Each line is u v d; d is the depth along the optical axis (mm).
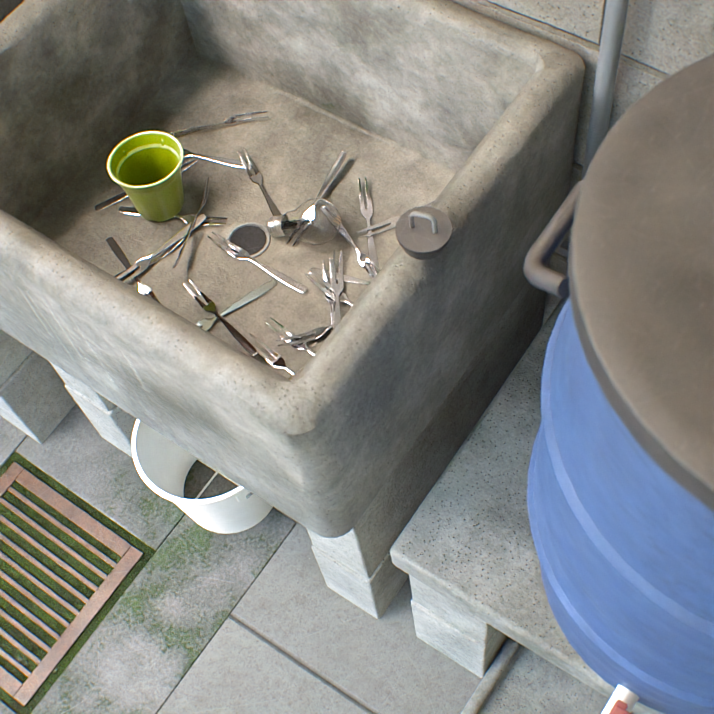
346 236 1284
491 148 1020
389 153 1347
